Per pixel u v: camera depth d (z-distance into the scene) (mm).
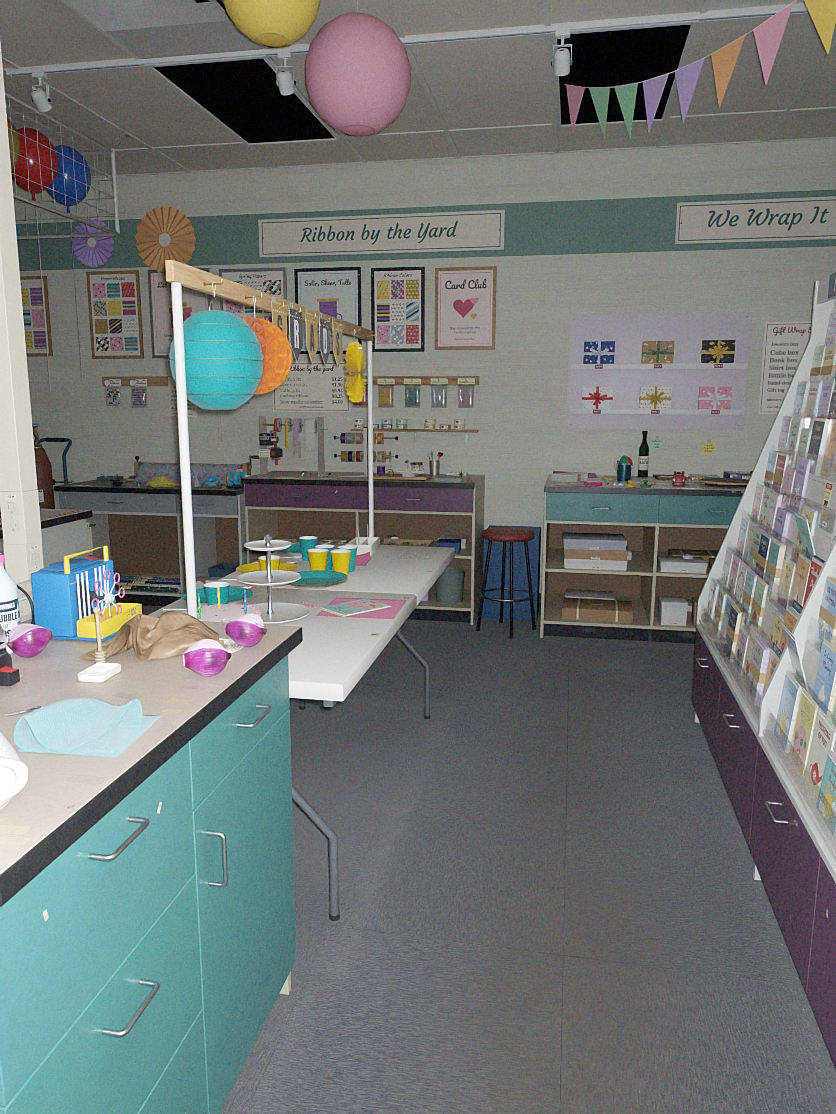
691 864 2457
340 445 5600
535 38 3449
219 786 1432
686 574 4600
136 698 1330
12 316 1760
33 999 940
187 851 1317
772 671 2374
